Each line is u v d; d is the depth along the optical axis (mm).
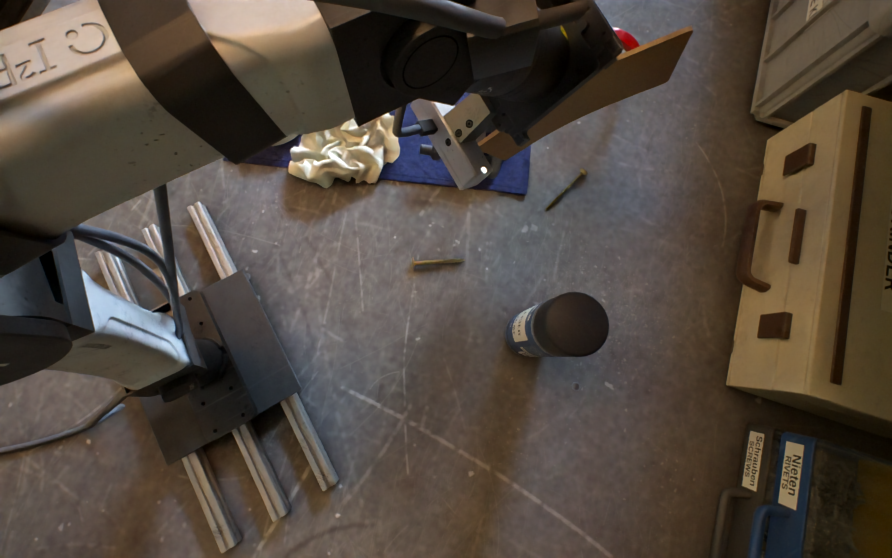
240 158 172
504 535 534
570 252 616
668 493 549
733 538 530
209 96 138
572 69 275
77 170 141
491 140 413
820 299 475
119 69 128
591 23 265
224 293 566
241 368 546
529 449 557
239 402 527
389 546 529
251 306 563
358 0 112
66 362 272
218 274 598
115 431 551
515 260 611
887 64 516
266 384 542
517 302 598
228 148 164
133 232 609
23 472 538
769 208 584
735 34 702
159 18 128
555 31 250
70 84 126
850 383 456
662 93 676
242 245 608
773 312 536
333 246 610
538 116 296
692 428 567
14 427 549
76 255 243
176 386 415
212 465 545
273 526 531
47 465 541
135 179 159
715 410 572
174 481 540
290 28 132
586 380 577
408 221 621
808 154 551
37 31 130
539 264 611
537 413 567
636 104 670
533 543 533
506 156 526
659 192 639
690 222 629
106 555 520
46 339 191
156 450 547
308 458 530
